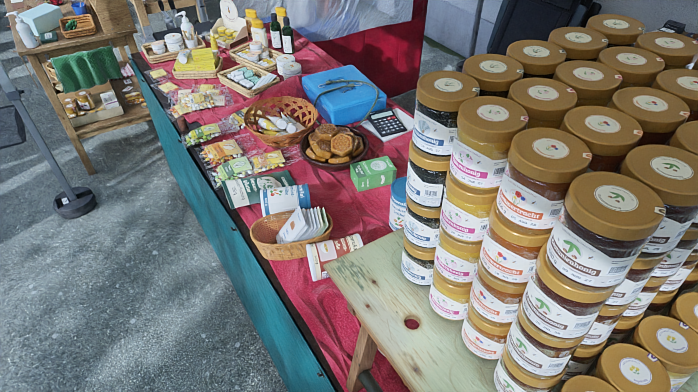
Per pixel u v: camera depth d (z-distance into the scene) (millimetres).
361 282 868
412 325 1144
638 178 476
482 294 662
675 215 477
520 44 707
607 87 607
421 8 3178
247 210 1454
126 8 2443
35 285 2258
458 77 635
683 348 660
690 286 779
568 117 558
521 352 614
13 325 2098
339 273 884
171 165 2547
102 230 2521
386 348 768
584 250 459
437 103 598
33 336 2055
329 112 1756
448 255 705
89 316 2123
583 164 491
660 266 600
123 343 2019
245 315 2109
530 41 714
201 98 1886
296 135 1633
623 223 428
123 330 2065
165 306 2153
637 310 675
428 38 4280
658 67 645
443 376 732
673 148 509
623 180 472
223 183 1497
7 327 2091
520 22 3105
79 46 2461
